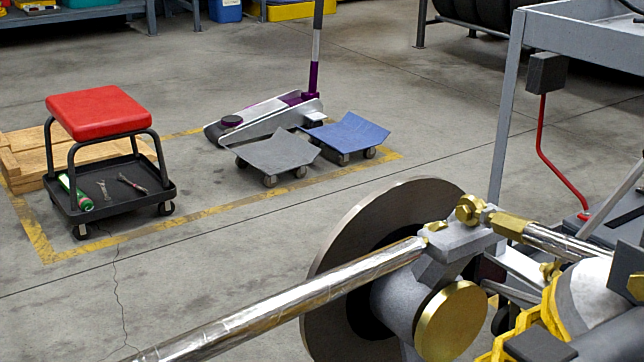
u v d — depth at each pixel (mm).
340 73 3872
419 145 2901
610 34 1184
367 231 657
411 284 654
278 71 3900
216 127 2890
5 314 1809
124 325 1769
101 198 2263
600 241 1462
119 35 4667
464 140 2957
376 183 2557
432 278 637
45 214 2317
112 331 1747
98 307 1840
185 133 3007
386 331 738
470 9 3997
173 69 3922
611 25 1467
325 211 2351
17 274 1982
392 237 682
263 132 2921
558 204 2411
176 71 3886
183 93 3522
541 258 1722
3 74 3809
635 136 3014
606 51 1199
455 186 712
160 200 2239
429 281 642
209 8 5084
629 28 1442
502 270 760
